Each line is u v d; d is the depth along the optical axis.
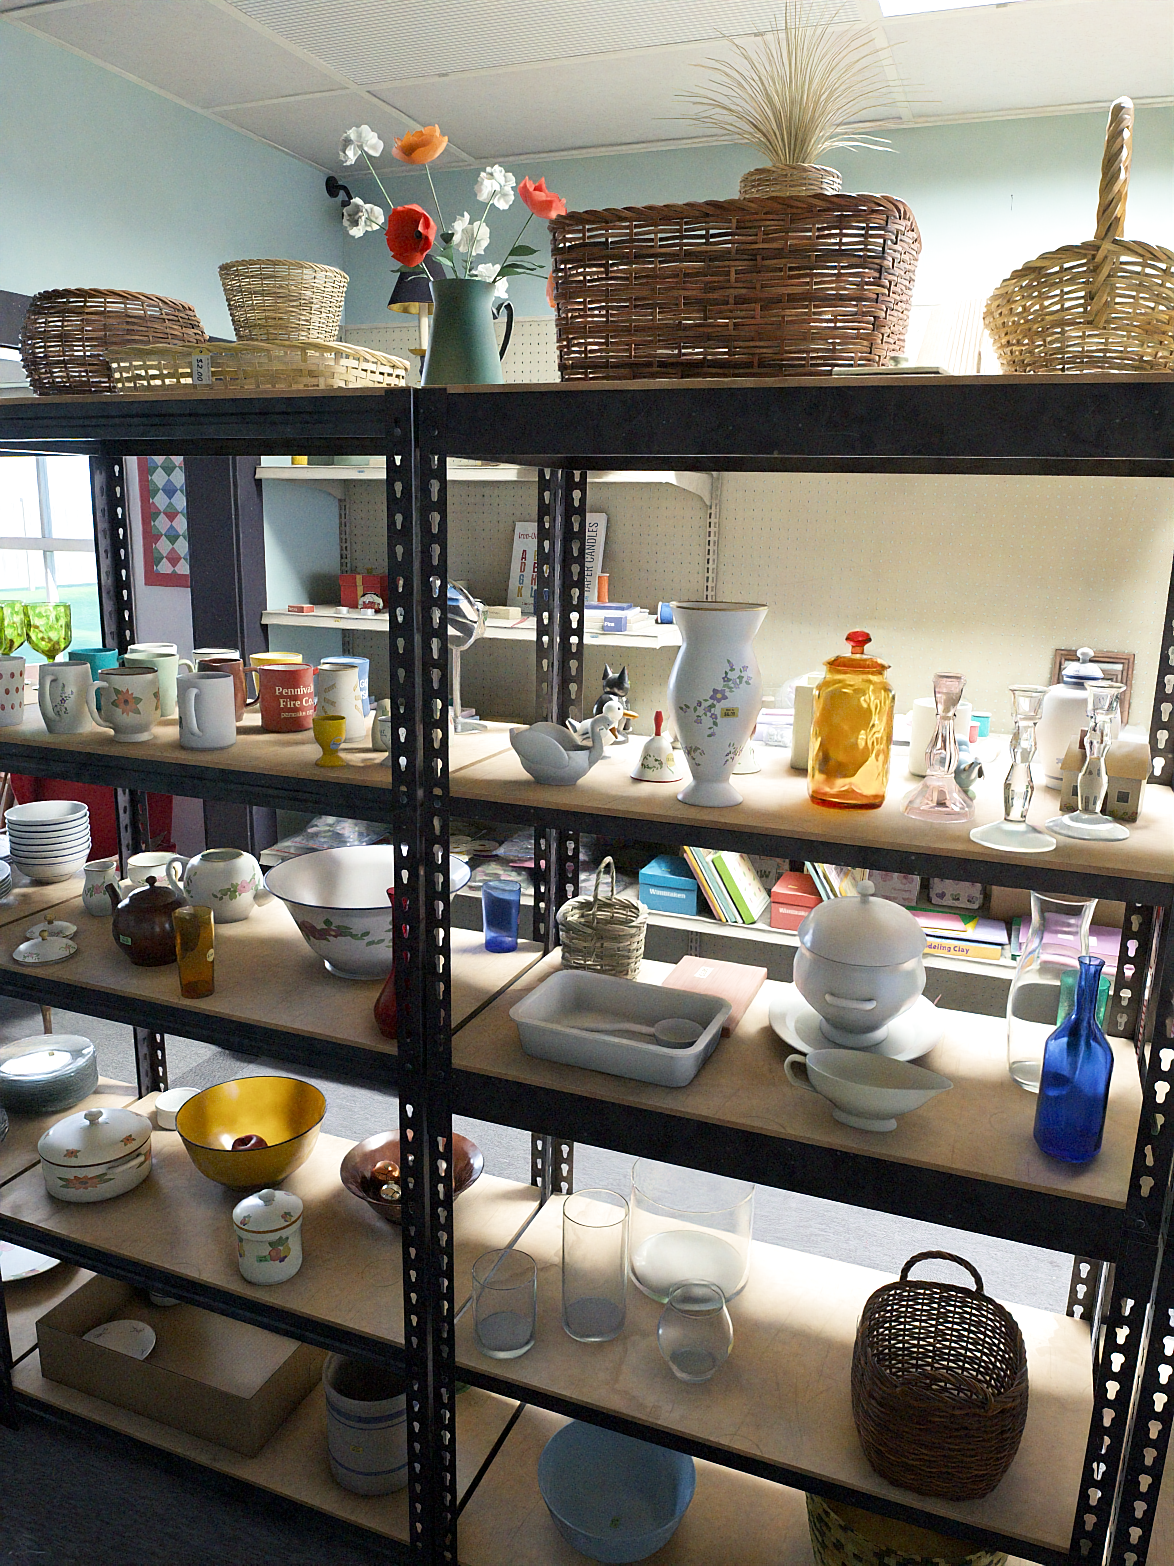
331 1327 1.725
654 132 2.975
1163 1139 1.212
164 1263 1.843
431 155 1.552
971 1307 1.574
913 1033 1.627
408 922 1.511
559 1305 1.769
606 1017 1.665
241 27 2.353
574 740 1.507
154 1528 1.886
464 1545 1.761
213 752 1.630
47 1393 2.041
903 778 1.562
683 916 2.929
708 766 1.381
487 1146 3.076
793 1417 1.554
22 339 1.803
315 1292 1.784
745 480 3.143
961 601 3.003
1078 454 1.106
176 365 1.482
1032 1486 1.445
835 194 1.270
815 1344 1.695
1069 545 2.879
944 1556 1.745
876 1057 1.428
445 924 1.490
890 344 1.357
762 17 2.251
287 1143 1.974
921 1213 1.334
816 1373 1.637
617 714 1.630
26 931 1.962
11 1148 2.160
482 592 3.507
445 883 1.477
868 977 1.508
